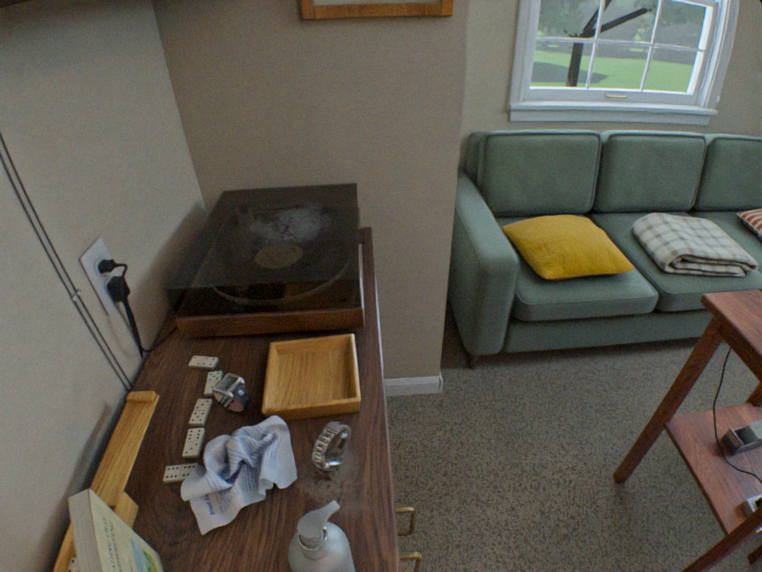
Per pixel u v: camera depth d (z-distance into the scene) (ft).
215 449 1.814
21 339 1.526
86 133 1.996
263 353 2.454
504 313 4.792
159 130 2.824
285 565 1.519
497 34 5.580
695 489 4.113
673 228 5.179
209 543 1.583
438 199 3.748
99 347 2.060
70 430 1.773
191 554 1.545
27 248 1.585
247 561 1.529
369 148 3.428
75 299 1.873
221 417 2.091
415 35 2.921
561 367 5.675
